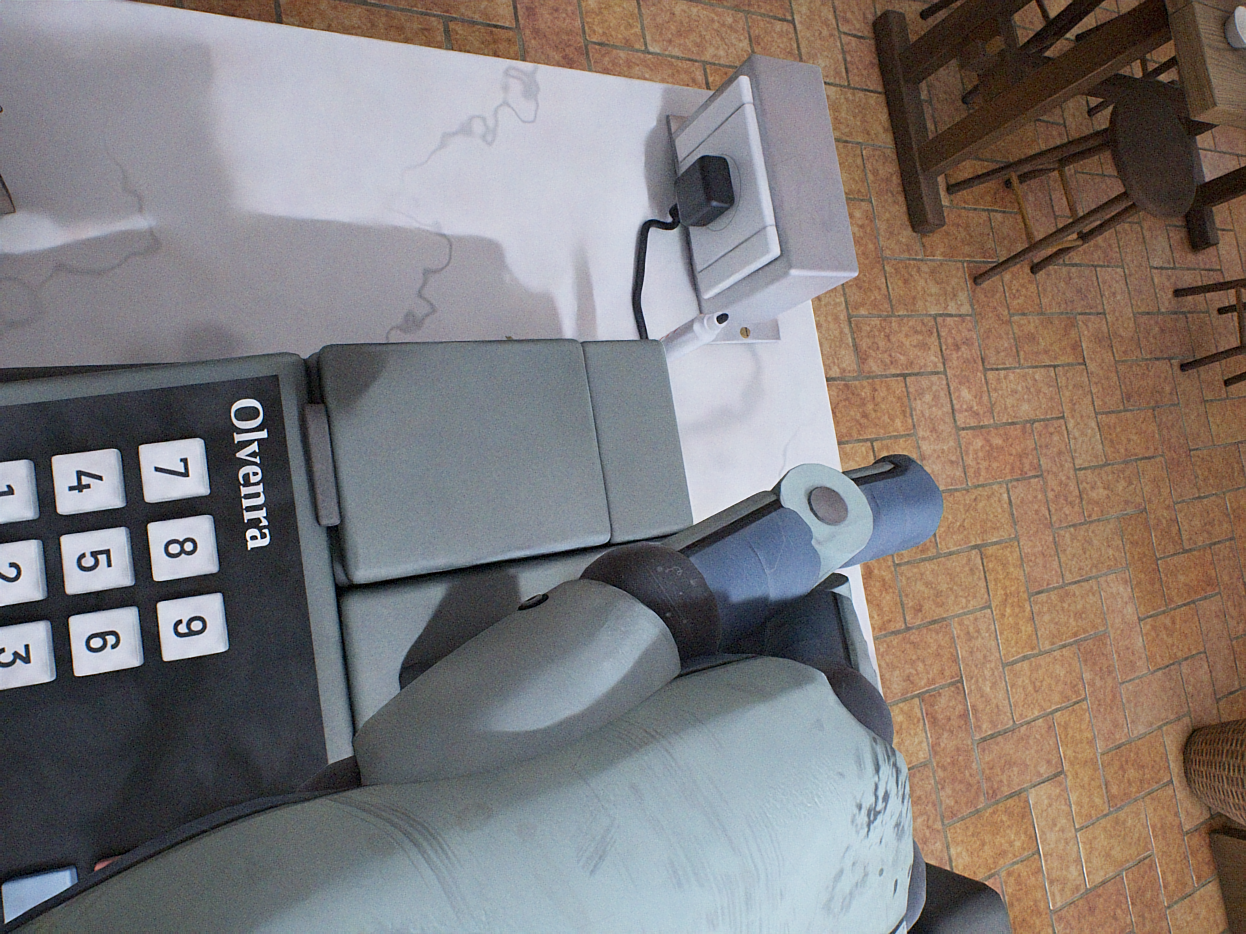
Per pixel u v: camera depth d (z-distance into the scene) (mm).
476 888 58
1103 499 2317
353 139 488
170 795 263
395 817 61
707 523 99
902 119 2081
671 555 92
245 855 58
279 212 461
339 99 487
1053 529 2194
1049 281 2347
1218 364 2730
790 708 77
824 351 1891
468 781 66
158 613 264
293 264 460
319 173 475
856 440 1900
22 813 256
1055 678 2107
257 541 276
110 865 60
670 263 585
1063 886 2007
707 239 557
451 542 292
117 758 262
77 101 421
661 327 573
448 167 514
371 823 60
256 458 279
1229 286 2530
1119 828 2140
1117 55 1608
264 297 450
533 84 553
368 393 286
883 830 77
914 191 2072
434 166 510
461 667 76
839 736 77
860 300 1972
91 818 259
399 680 283
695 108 617
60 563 265
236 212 450
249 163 457
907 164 2082
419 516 288
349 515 277
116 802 260
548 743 70
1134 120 1817
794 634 100
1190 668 2397
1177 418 2562
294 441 282
